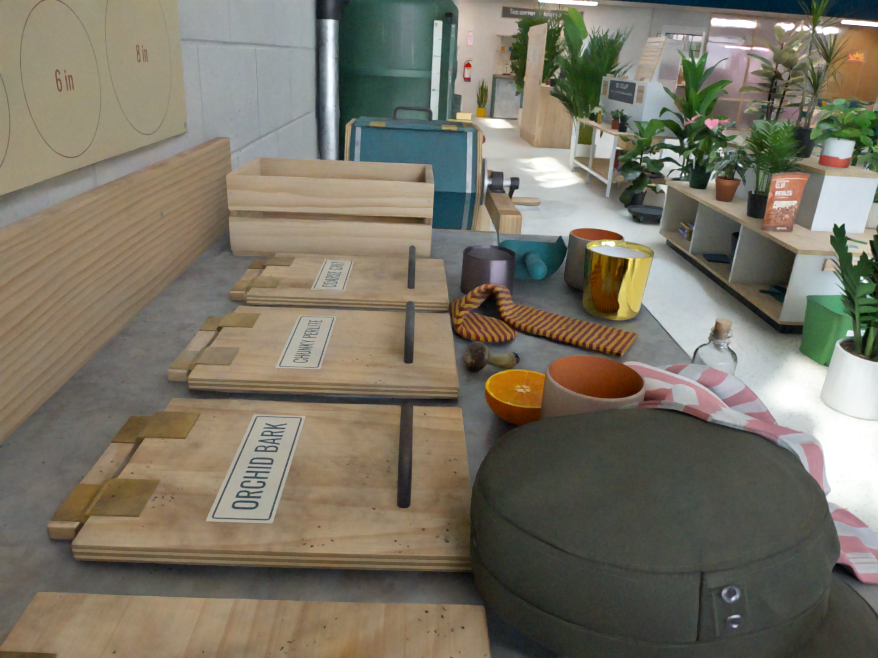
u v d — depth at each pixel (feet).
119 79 2.462
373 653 1.118
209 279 3.046
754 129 11.362
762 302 11.240
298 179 3.242
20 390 1.827
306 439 1.728
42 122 1.958
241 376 2.038
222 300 2.804
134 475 1.544
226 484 1.530
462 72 46.714
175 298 2.799
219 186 3.670
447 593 1.335
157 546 1.331
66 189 2.186
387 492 1.536
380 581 1.356
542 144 32.066
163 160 2.971
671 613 1.019
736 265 12.055
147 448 1.650
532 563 1.110
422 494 1.536
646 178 18.713
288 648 1.118
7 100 1.779
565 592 1.076
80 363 2.169
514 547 1.135
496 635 1.241
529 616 1.130
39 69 1.927
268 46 5.061
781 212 10.867
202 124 3.574
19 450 1.714
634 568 1.023
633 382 1.756
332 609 1.203
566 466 1.164
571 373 1.838
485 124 41.934
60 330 2.034
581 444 1.198
